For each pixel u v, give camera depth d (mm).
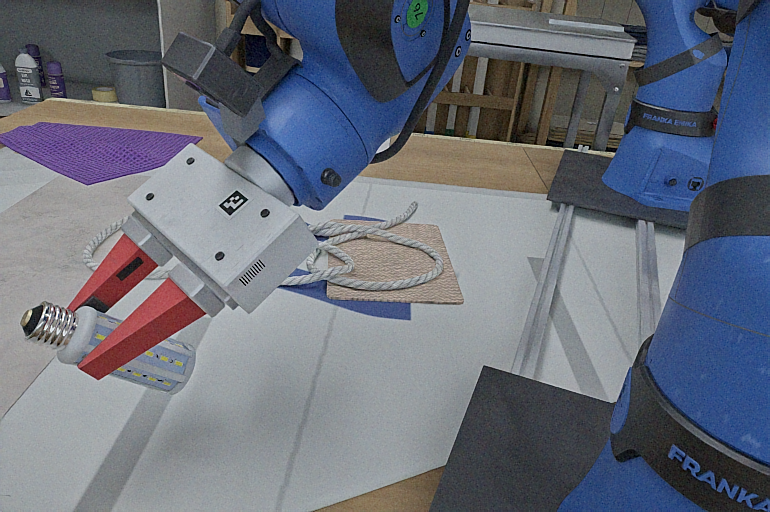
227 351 535
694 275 254
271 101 379
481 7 2330
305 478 415
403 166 1043
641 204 903
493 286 686
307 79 383
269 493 401
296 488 406
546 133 2738
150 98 2686
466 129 3225
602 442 438
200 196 390
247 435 446
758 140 242
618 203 898
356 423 468
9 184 818
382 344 566
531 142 3060
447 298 646
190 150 425
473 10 2157
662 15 833
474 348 573
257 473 415
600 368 563
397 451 445
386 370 531
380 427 467
